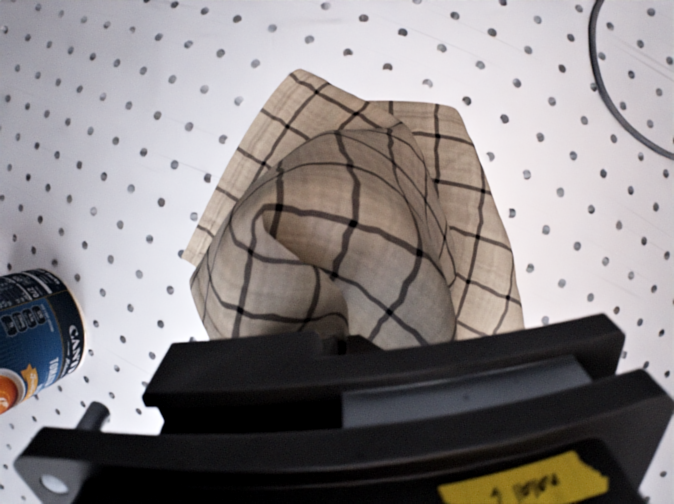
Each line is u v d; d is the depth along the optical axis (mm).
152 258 246
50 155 244
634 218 220
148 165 239
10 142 246
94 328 256
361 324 159
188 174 238
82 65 235
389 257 138
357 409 59
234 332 145
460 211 220
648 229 220
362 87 225
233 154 233
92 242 248
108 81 235
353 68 224
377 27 220
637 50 207
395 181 159
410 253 137
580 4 207
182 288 246
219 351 73
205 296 163
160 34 232
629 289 226
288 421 68
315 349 72
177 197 240
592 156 219
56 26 233
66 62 236
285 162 157
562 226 225
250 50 227
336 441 50
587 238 225
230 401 64
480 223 216
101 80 235
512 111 220
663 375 230
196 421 70
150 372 255
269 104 226
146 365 255
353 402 61
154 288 248
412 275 138
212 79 231
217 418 69
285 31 224
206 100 232
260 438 52
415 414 56
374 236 137
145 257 246
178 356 73
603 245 224
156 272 247
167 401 64
